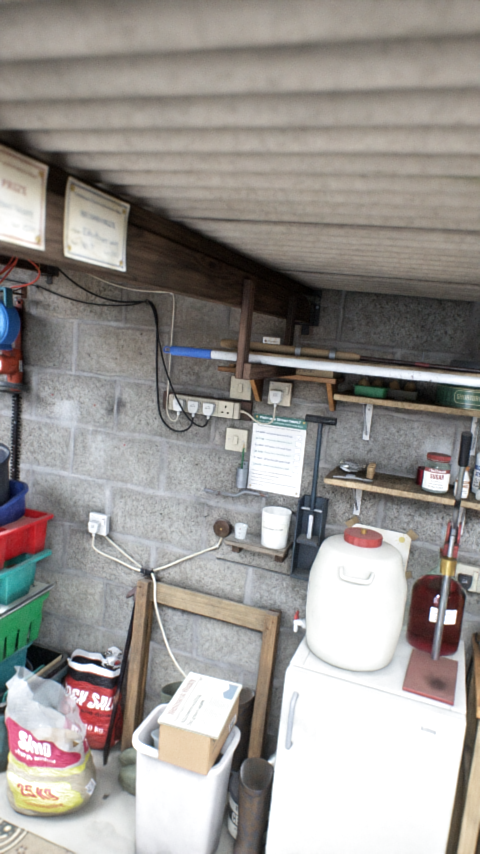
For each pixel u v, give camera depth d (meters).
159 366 2.338
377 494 2.079
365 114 0.481
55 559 2.628
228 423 2.256
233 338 2.212
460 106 0.452
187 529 2.369
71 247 0.774
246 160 0.666
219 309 2.220
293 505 2.196
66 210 0.755
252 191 0.815
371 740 1.615
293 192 0.795
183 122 0.544
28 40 0.419
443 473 1.802
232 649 2.354
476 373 1.415
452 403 1.758
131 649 2.411
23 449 2.627
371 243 1.053
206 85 0.455
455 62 0.385
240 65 0.433
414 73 0.399
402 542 2.062
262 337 2.169
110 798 2.210
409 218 0.880
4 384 2.436
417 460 2.018
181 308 2.276
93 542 2.491
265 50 0.418
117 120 0.564
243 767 1.929
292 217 0.949
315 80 0.424
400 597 1.700
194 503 2.345
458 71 0.389
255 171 0.677
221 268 1.257
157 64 0.453
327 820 1.688
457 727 1.526
